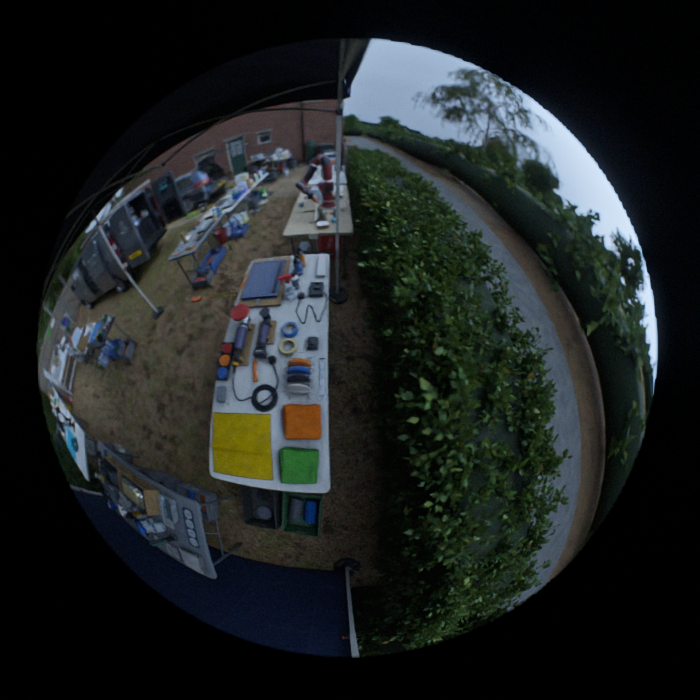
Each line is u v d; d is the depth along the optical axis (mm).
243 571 730
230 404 1090
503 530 379
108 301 2580
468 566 308
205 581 361
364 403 1874
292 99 509
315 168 1632
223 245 3053
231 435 1000
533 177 18175
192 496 1215
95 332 1275
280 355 1255
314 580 819
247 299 1429
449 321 701
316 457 940
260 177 3271
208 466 1467
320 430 998
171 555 398
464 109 3115
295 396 1140
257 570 816
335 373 1999
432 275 1010
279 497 1380
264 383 1166
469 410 706
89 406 1306
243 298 1415
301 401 1128
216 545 1008
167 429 1566
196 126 442
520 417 677
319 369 1222
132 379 1770
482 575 278
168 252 3185
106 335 1274
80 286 1483
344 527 1308
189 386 1840
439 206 1475
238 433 1011
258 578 691
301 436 976
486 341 782
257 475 906
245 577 646
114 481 442
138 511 500
